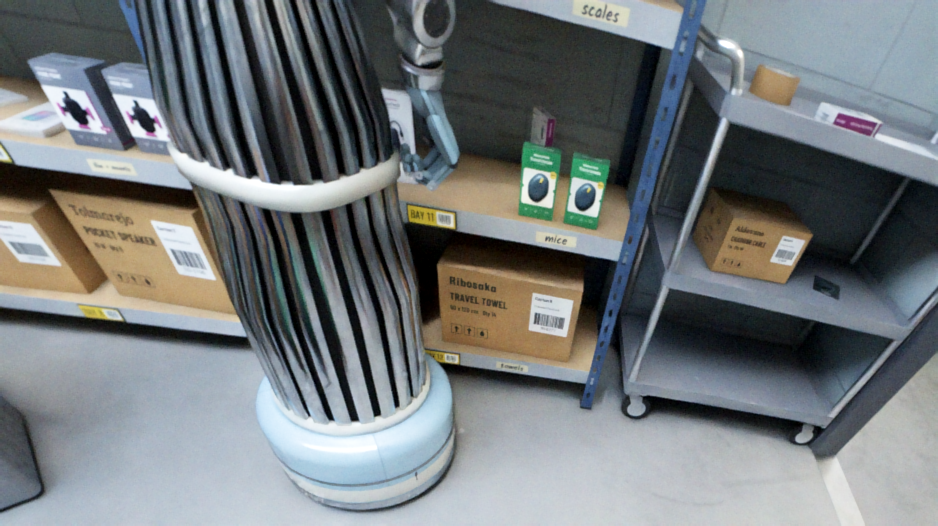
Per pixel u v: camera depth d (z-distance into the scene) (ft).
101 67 2.628
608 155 3.949
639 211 3.193
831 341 5.069
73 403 3.723
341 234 2.143
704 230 3.866
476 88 3.538
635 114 3.649
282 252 2.157
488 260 3.865
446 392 3.589
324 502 3.518
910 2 3.025
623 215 3.707
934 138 3.634
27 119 2.833
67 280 3.708
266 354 2.649
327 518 3.587
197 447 3.718
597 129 3.780
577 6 2.289
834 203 4.226
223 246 2.169
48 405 3.663
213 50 1.524
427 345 4.259
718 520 4.359
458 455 4.201
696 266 3.771
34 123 2.816
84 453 3.481
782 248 3.640
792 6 3.081
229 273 2.270
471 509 3.896
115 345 4.178
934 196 3.784
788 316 5.307
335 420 2.988
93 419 3.673
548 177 3.111
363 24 3.192
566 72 3.449
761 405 4.623
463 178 3.554
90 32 3.156
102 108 2.683
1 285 3.704
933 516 5.042
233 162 1.792
